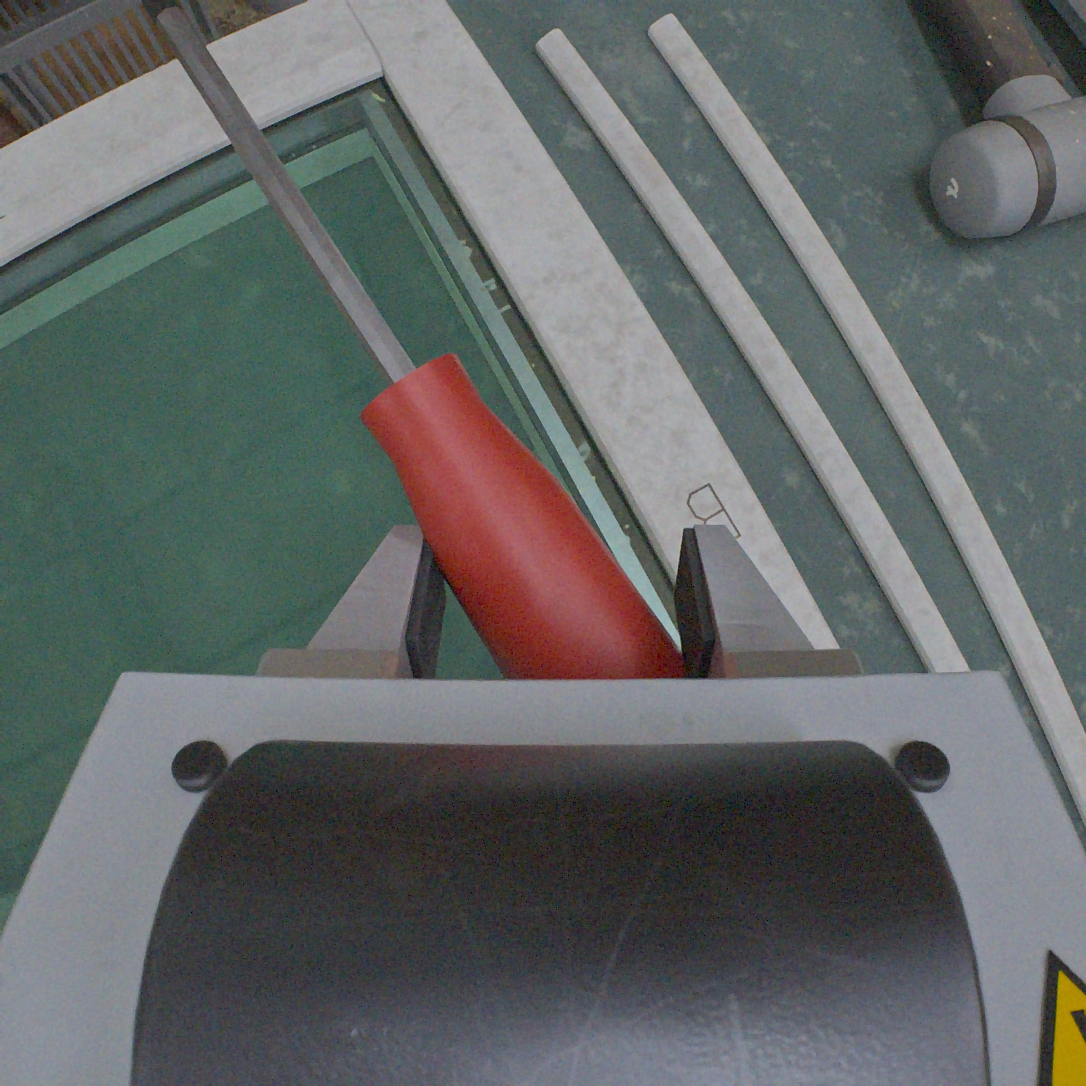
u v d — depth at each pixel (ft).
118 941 0.212
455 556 0.430
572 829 0.175
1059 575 1.128
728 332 1.157
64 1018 0.193
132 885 0.226
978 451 1.153
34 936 0.211
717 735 0.272
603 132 1.185
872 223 1.210
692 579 0.433
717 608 0.406
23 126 4.242
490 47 1.233
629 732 0.274
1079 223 1.237
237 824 0.174
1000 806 0.244
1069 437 1.167
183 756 0.258
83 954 0.208
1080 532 1.141
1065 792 1.074
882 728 0.272
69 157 0.968
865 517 1.093
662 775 0.194
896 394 1.128
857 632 1.099
